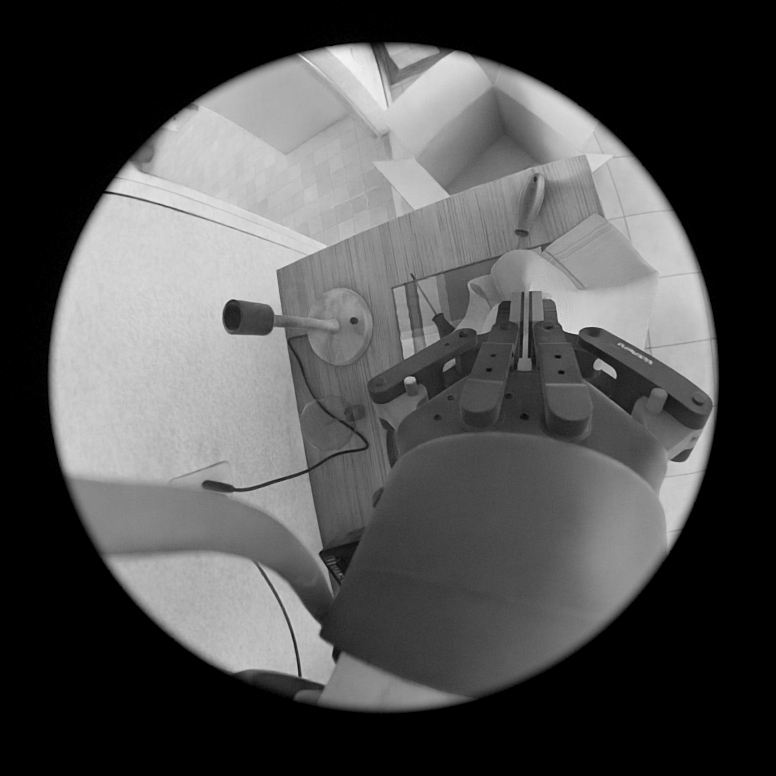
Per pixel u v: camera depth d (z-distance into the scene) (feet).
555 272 0.853
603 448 0.247
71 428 0.818
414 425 0.332
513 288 0.715
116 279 1.003
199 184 6.905
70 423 0.817
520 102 2.603
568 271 1.030
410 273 1.371
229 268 1.489
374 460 1.565
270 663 1.310
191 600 1.071
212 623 1.119
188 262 1.287
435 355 0.425
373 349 1.504
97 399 0.915
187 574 1.088
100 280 0.946
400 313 1.412
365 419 1.568
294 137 4.985
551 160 3.087
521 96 2.539
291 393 1.778
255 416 1.531
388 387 0.394
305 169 5.220
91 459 0.866
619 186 3.038
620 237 0.952
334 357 1.558
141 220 1.093
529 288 0.523
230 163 6.254
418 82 2.590
